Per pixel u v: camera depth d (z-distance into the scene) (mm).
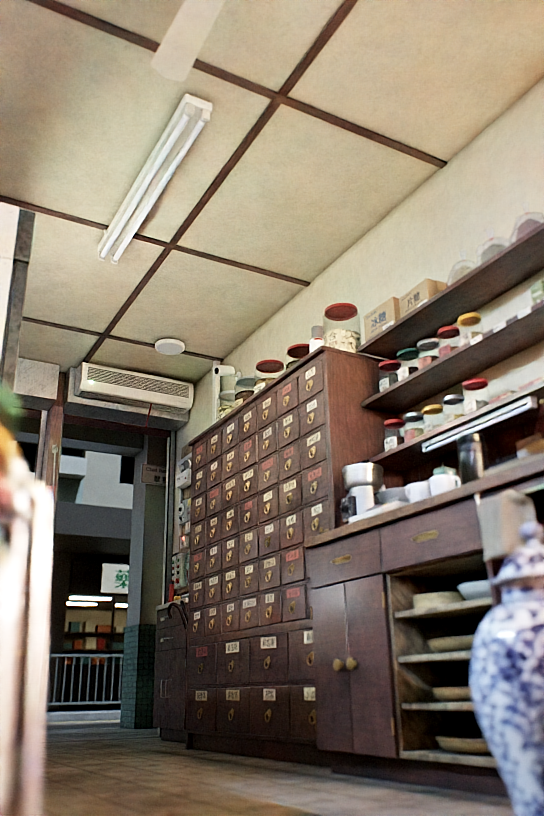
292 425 3526
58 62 2863
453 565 2357
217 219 3831
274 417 3704
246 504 3822
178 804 2004
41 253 4093
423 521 2387
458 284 2902
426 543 2357
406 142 3319
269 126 3209
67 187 3567
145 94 3024
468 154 3321
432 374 3029
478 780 2092
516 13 2695
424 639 2515
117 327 4934
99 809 1944
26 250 2669
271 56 2856
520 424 2791
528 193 2950
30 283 4388
